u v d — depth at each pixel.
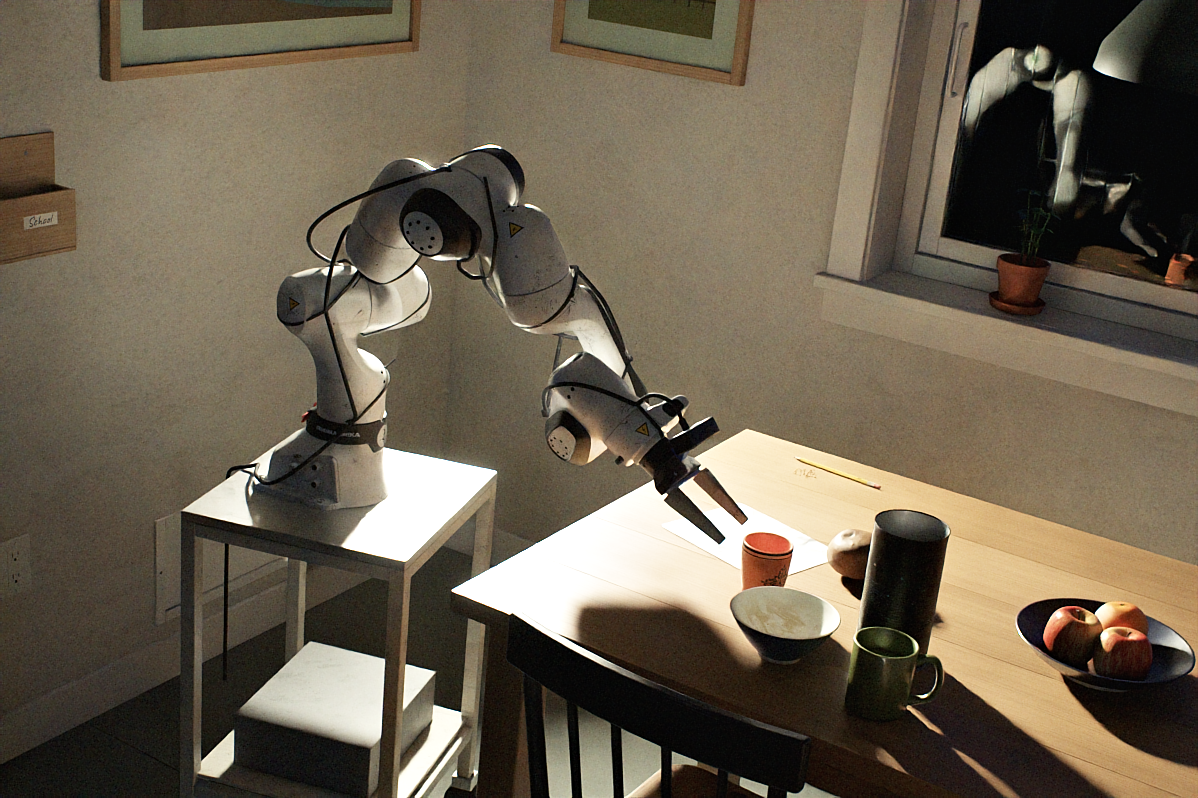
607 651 2.122
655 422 2.300
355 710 2.724
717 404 3.545
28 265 2.781
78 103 2.779
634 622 2.206
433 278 3.795
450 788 2.986
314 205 3.369
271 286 3.322
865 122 3.175
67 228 2.755
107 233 2.912
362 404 2.538
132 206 2.945
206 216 3.111
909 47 3.146
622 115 3.498
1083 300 3.180
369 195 2.280
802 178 3.297
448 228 2.203
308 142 3.301
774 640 2.077
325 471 2.565
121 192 2.914
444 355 3.918
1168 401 2.982
